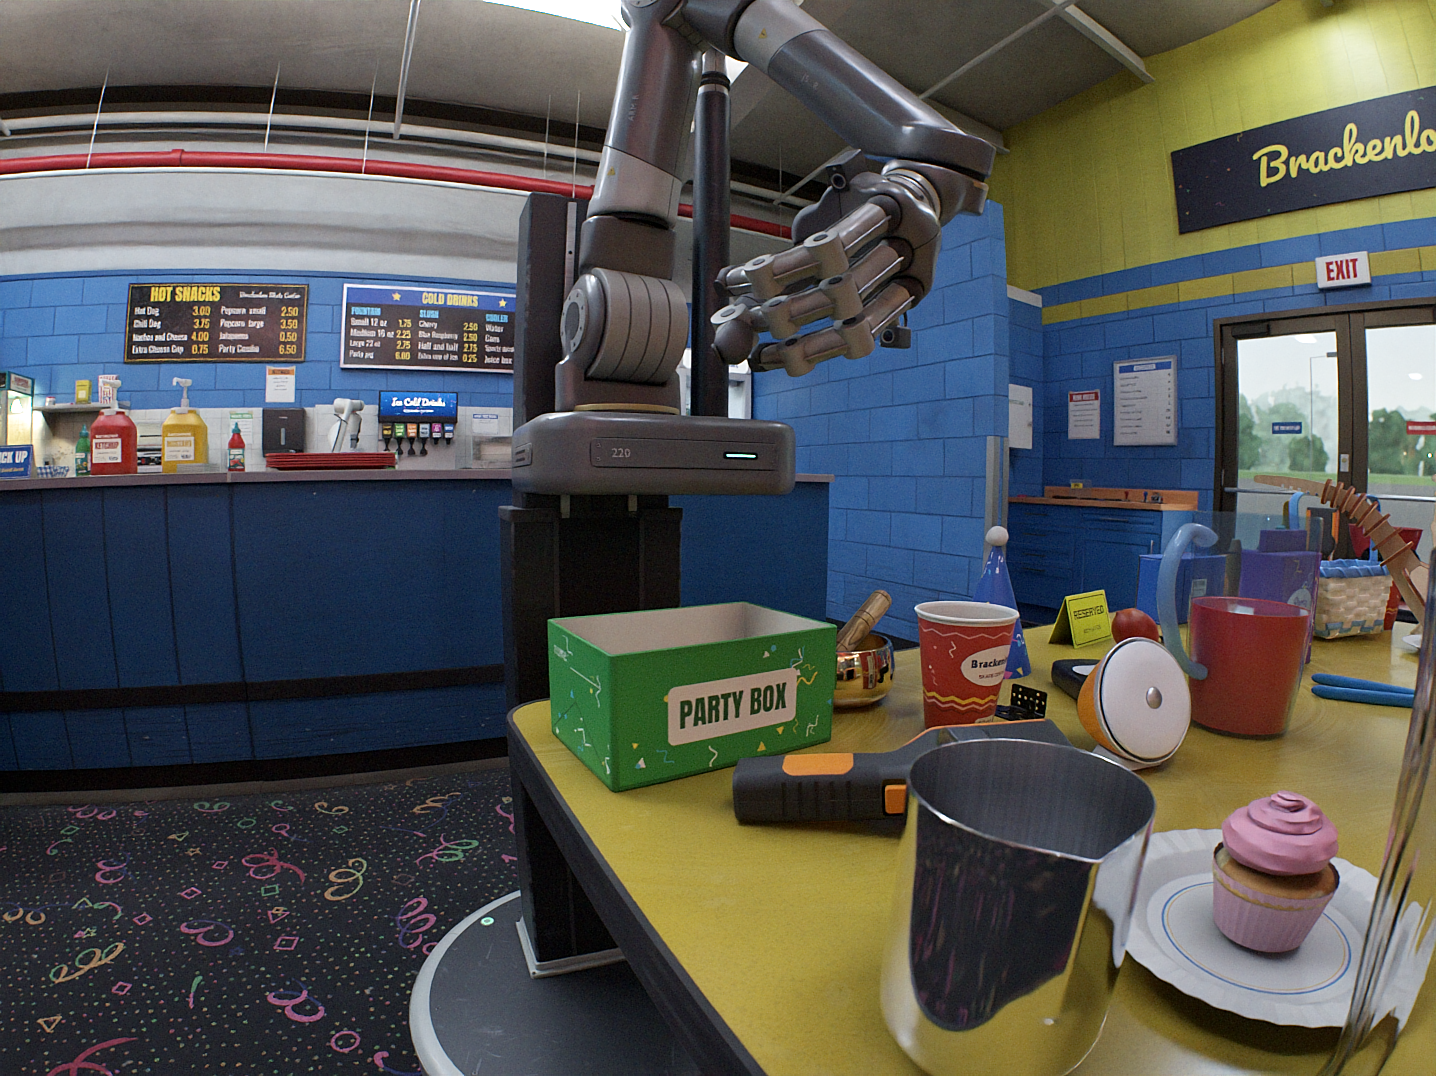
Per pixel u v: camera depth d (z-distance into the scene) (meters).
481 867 1.565
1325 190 2.859
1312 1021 0.174
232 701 1.806
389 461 1.996
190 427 1.864
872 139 0.530
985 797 0.257
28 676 1.490
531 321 0.789
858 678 0.616
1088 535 4.144
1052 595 4.426
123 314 3.566
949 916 0.189
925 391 3.544
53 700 1.523
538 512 0.808
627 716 0.453
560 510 0.825
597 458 0.625
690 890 0.337
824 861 0.366
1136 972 0.244
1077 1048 0.178
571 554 0.831
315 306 4.190
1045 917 0.172
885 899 0.325
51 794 1.555
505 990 0.816
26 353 3.256
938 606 0.602
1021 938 0.175
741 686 0.500
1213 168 3.485
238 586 1.789
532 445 0.647
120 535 1.615
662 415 0.658
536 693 0.829
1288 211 3.105
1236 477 3.688
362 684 1.974
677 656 0.469
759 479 0.696
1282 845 0.230
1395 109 2.340
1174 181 3.755
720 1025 0.237
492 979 0.837
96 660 1.598
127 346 3.599
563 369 0.694
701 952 0.285
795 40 0.545
